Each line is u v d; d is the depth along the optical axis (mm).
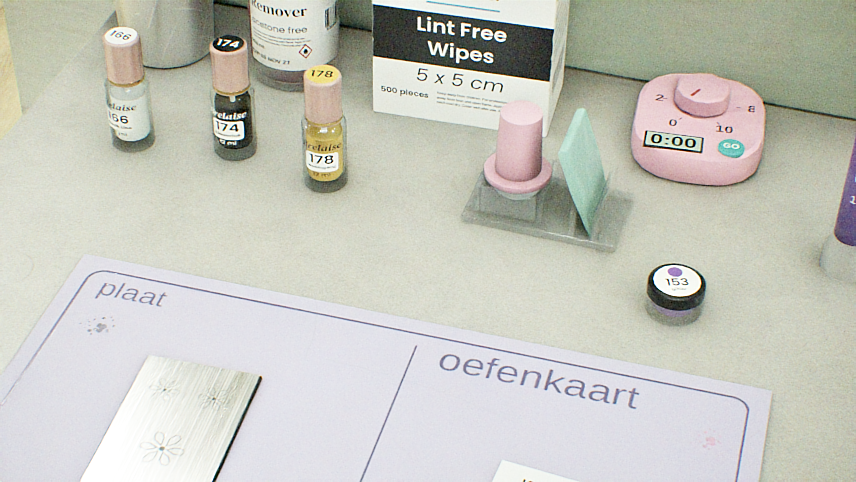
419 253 896
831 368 829
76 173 949
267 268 885
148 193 935
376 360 827
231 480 762
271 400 803
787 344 843
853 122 999
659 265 891
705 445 784
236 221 916
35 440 780
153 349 831
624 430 791
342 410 799
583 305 864
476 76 966
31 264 885
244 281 876
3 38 2711
